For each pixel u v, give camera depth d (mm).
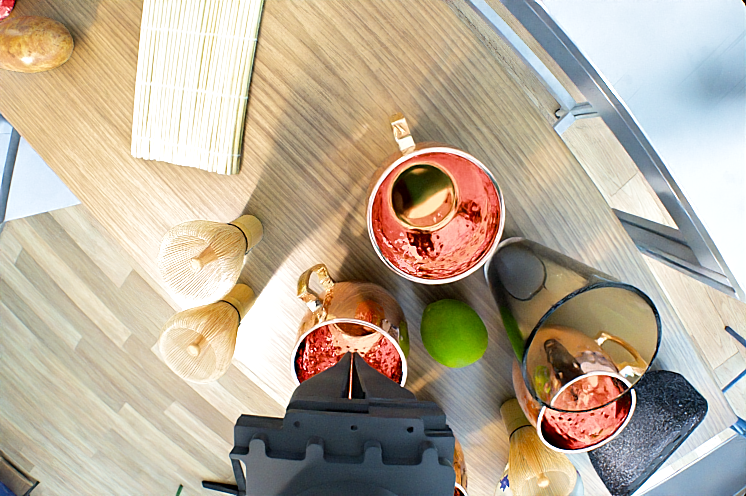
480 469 402
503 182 303
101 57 292
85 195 335
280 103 297
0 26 240
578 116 1067
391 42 276
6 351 1799
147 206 333
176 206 331
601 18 242
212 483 1918
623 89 256
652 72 249
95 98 304
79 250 1537
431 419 124
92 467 2042
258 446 110
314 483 110
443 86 284
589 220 306
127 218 339
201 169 319
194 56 281
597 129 1222
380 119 295
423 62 279
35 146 323
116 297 1595
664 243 415
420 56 278
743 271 291
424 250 299
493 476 405
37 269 1595
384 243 281
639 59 248
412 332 351
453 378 364
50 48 255
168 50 280
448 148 204
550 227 311
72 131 315
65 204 1082
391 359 319
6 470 2108
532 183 301
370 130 299
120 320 1633
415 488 112
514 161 297
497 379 361
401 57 279
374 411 126
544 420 309
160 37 277
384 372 311
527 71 1187
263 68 289
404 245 301
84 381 1794
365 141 302
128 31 284
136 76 296
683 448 378
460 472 297
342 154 306
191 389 1719
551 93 1104
